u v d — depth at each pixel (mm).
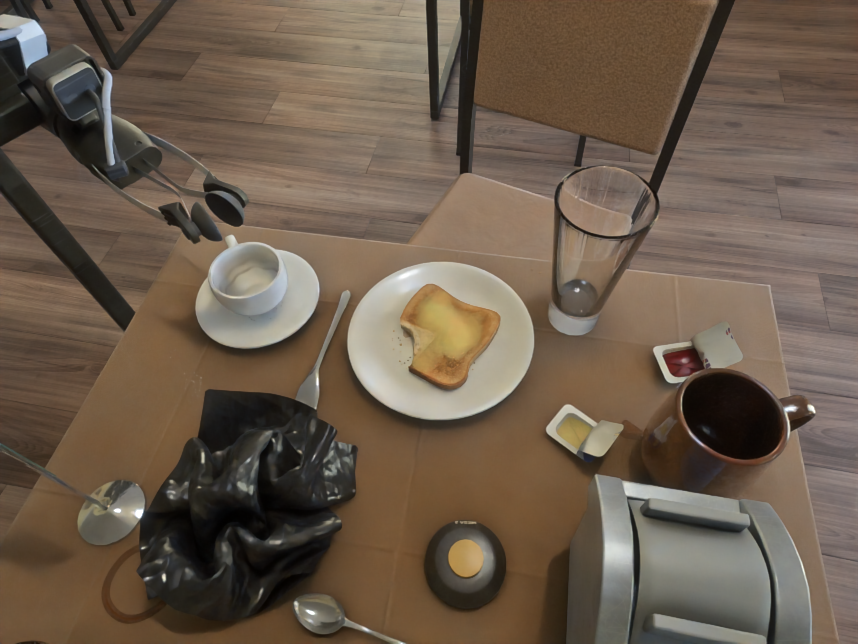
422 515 527
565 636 469
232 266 651
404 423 578
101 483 555
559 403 585
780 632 327
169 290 686
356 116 2074
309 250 714
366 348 612
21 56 554
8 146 2040
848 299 1551
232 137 2031
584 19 915
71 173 1950
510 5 953
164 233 1780
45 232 946
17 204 891
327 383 607
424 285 648
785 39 2236
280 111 2106
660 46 889
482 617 478
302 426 562
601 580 342
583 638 383
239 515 507
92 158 562
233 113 2108
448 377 579
